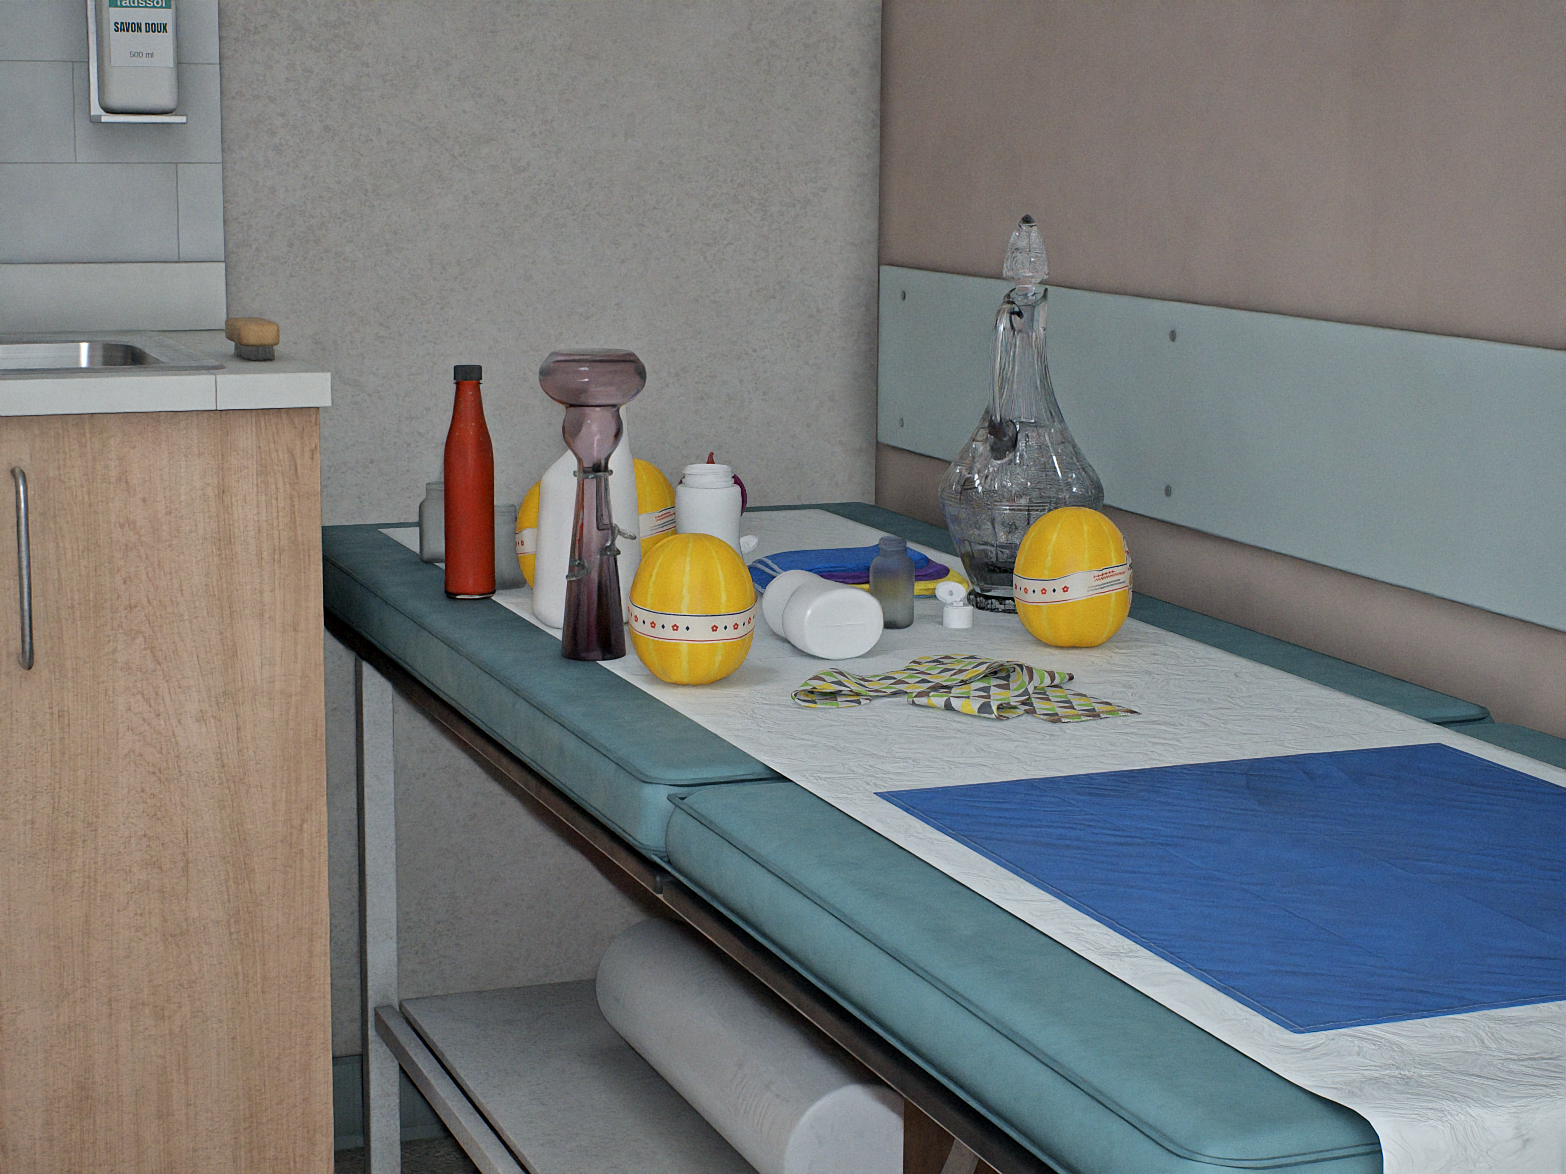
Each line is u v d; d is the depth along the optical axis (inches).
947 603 95.46
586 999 110.16
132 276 110.44
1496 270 80.48
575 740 75.93
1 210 108.53
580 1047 104.44
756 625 90.98
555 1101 98.66
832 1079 87.05
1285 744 74.06
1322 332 88.45
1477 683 82.43
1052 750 73.12
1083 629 86.41
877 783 69.30
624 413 90.31
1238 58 93.26
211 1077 97.22
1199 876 60.79
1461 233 81.99
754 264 120.62
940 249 116.48
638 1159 93.21
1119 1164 46.87
